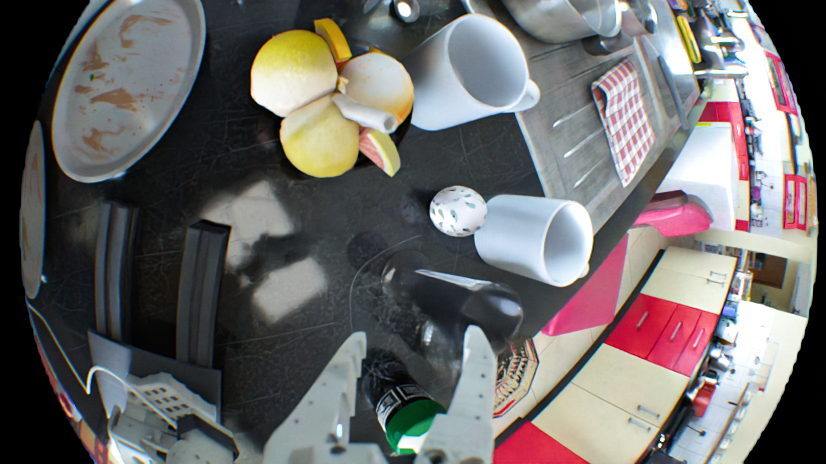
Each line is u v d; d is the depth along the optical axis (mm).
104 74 151
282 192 251
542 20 309
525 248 271
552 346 1775
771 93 1344
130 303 192
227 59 212
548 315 414
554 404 1687
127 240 176
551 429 1539
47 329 120
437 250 322
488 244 317
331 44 158
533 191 372
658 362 1495
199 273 204
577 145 408
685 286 1822
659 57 372
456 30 226
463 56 274
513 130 348
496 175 344
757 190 1967
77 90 133
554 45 374
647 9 387
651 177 526
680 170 1366
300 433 85
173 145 203
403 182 297
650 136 503
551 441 1427
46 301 126
